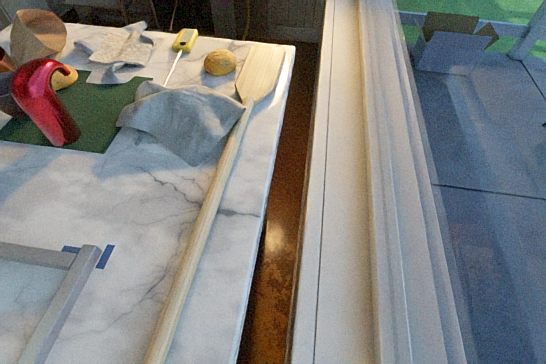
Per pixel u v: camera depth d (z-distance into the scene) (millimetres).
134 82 630
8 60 563
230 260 410
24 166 493
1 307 363
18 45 632
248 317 1129
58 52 675
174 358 338
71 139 515
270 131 562
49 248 410
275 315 1136
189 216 448
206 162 512
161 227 435
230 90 631
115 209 450
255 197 473
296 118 1803
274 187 1494
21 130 536
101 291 379
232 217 450
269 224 1369
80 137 531
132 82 630
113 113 571
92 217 441
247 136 552
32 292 375
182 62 688
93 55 659
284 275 1230
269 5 2157
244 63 666
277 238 1329
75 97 595
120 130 550
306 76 2065
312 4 2110
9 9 1862
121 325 356
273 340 1085
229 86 640
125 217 443
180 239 425
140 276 392
